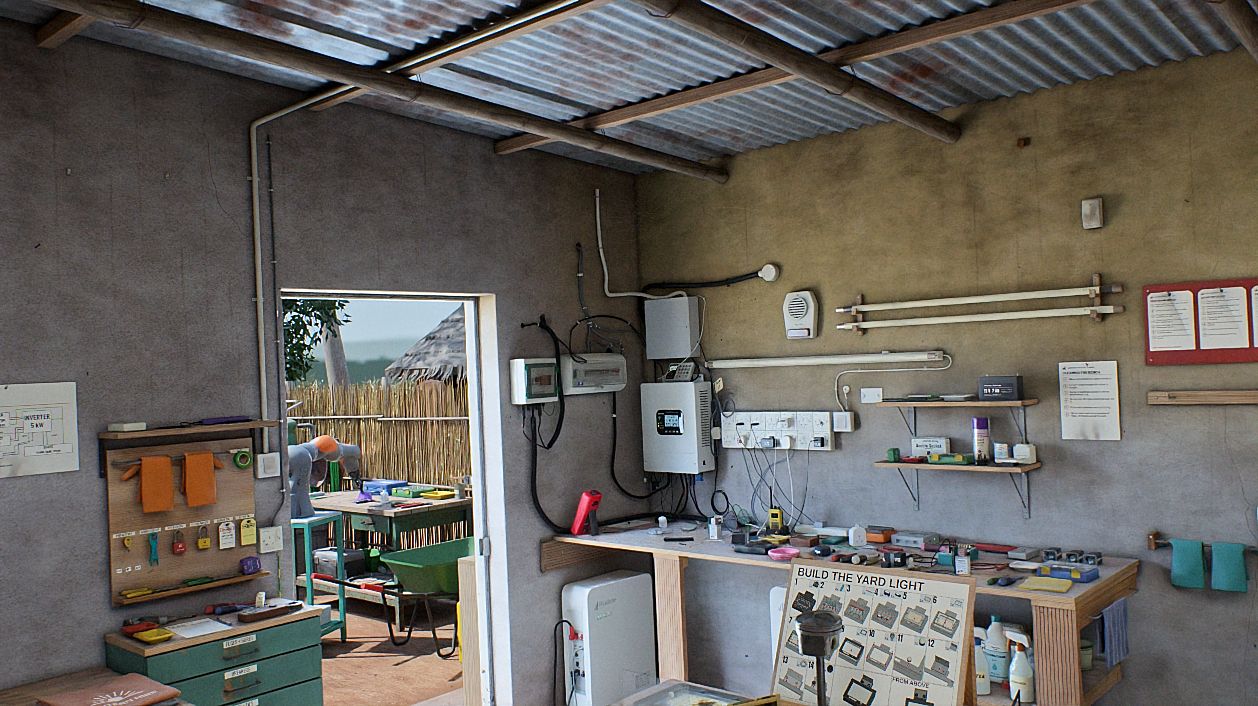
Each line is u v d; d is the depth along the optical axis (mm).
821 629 2020
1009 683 3591
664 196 5223
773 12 3138
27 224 3173
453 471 7371
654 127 4459
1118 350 3771
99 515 3297
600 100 4073
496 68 3668
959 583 2071
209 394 3586
